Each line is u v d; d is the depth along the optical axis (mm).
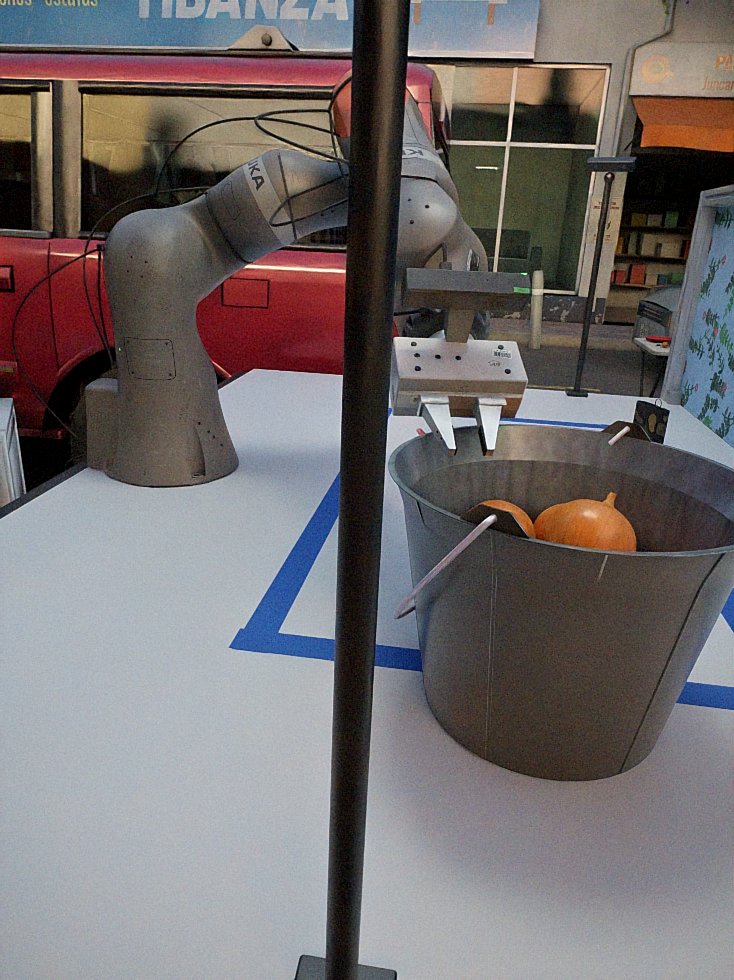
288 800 541
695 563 461
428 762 587
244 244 1107
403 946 434
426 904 462
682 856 508
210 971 414
